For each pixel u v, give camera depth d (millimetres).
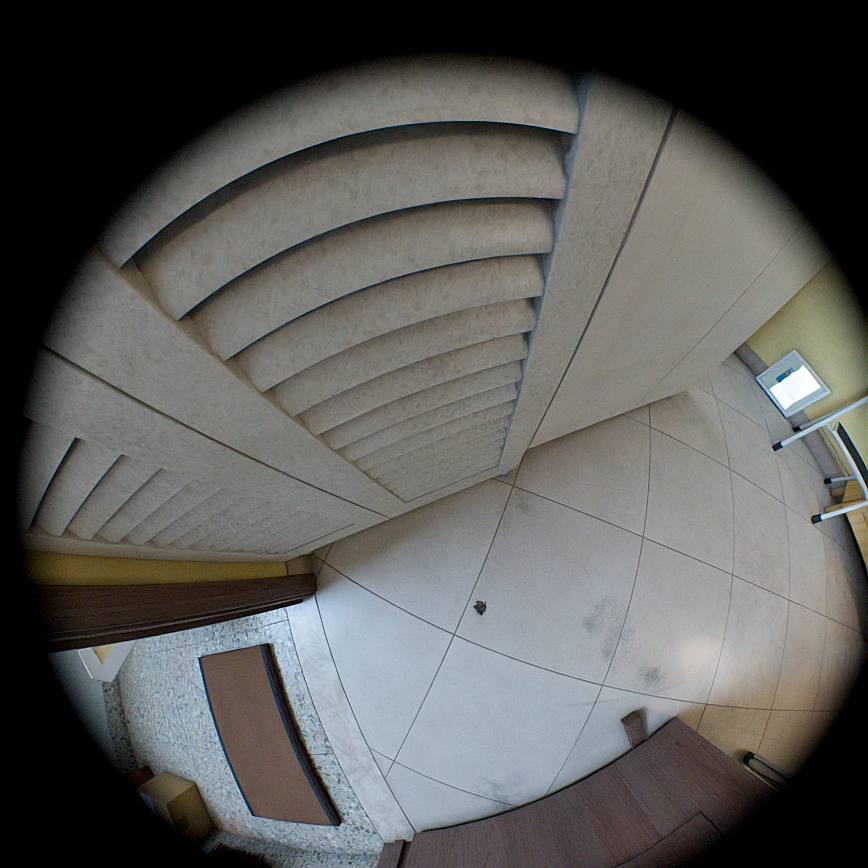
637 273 117
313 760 298
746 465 470
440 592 437
